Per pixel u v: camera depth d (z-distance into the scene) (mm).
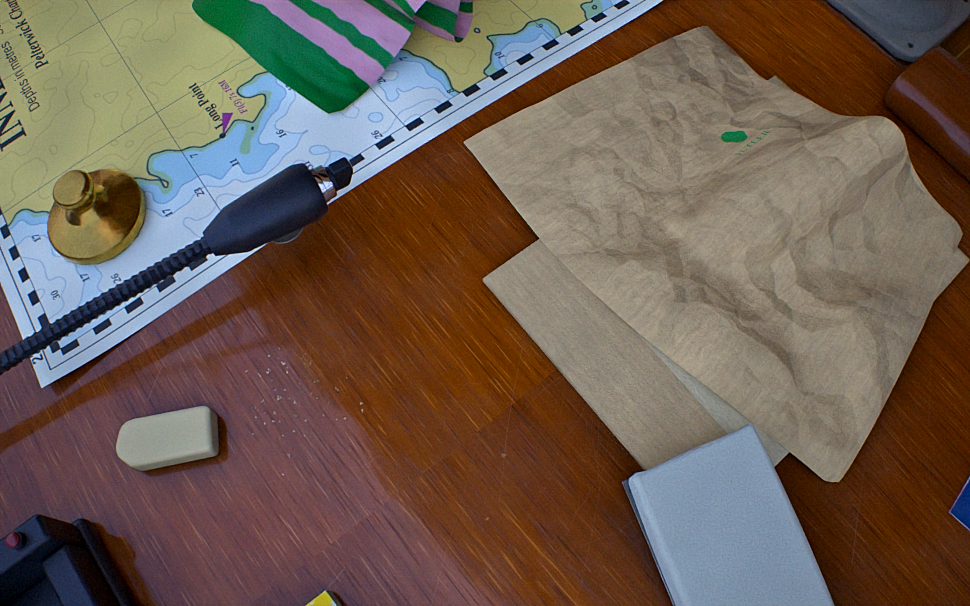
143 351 367
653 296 363
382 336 372
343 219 400
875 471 342
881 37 1634
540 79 442
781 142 385
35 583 305
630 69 444
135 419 338
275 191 351
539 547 329
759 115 415
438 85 440
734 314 364
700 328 356
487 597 319
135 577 319
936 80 413
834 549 326
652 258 377
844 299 371
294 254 391
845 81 448
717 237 376
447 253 392
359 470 343
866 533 329
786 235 373
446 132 425
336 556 326
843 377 353
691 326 356
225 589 318
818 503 336
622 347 366
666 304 361
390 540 330
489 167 412
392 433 351
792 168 368
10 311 376
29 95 442
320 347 369
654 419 350
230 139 423
